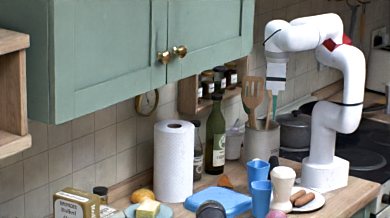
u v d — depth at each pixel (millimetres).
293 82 3868
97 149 2925
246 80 3231
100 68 2376
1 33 2195
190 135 3001
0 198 2617
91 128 2881
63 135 2782
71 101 2299
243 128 3606
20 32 2261
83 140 2861
